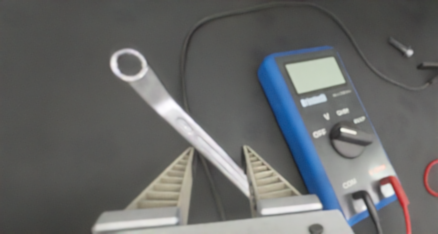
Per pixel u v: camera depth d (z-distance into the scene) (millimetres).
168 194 160
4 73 234
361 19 441
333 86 323
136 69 274
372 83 410
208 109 293
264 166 207
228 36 329
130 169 247
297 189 310
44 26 253
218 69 311
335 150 298
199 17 320
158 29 295
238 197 280
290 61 307
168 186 169
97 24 270
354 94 334
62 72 247
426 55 488
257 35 347
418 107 439
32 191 218
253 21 351
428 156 416
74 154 233
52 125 233
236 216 274
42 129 230
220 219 267
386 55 442
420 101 445
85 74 253
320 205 155
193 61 301
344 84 332
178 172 188
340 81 330
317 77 316
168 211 136
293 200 155
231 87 312
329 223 138
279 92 297
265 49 346
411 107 432
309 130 292
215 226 129
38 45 247
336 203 283
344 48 406
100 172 237
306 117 295
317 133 295
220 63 314
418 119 431
